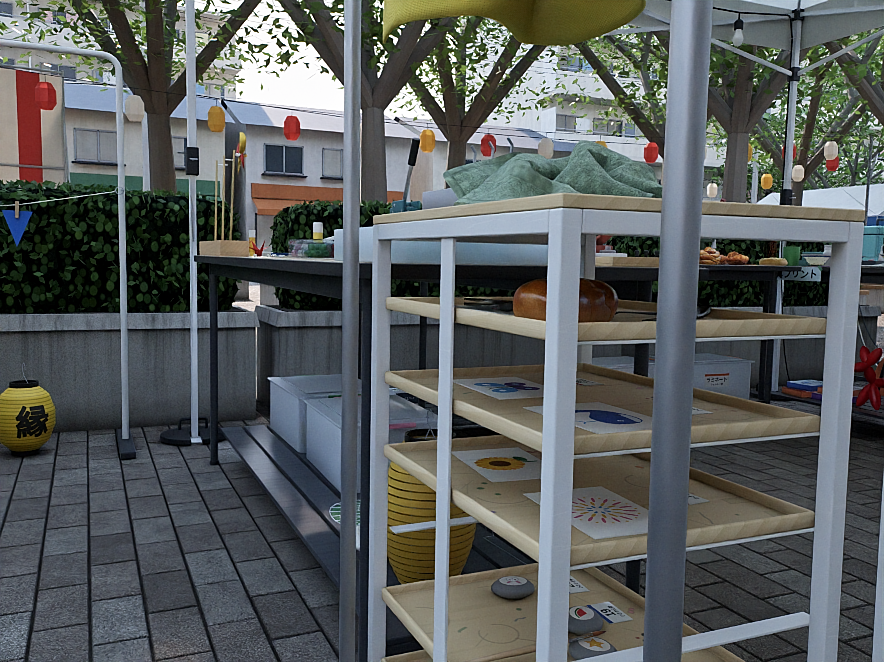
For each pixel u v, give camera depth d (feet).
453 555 4.436
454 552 4.436
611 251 11.129
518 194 2.709
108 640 4.825
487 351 12.678
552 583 2.170
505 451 3.532
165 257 10.767
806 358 15.537
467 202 2.771
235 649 4.733
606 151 3.013
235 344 11.059
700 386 10.948
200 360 10.887
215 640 4.840
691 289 1.476
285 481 6.825
